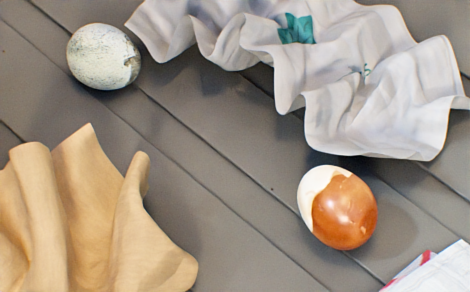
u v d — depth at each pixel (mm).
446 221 798
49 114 852
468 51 905
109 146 833
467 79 889
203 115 854
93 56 845
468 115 860
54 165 770
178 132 847
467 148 838
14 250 731
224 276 760
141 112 859
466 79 889
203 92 870
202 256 771
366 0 941
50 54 898
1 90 867
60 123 846
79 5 931
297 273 763
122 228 730
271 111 858
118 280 715
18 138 840
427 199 810
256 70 891
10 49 896
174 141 841
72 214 774
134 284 715
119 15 924
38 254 701
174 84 875
